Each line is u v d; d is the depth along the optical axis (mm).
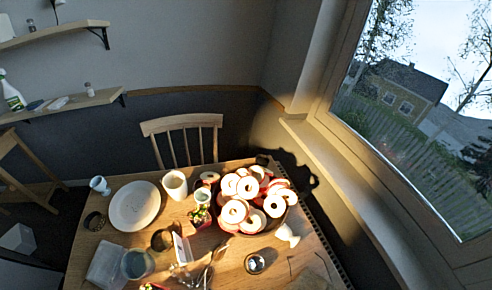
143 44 579
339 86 576
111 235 289
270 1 625
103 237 277
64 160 746
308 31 496
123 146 921
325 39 506
